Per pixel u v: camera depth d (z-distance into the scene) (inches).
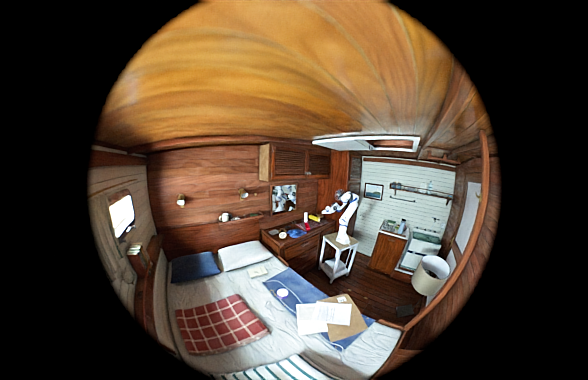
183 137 25.39
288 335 18.24
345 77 9.55
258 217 60.27
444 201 42.23
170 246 35.51
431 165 48.97
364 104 15.41
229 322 18.56
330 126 31.18
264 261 52.09
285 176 61.66
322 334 17.86
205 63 5.40
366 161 87.78
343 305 27.37
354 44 4.56
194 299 22.47
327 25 3.15
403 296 37.83
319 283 65.97
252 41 4.61
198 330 11.15
